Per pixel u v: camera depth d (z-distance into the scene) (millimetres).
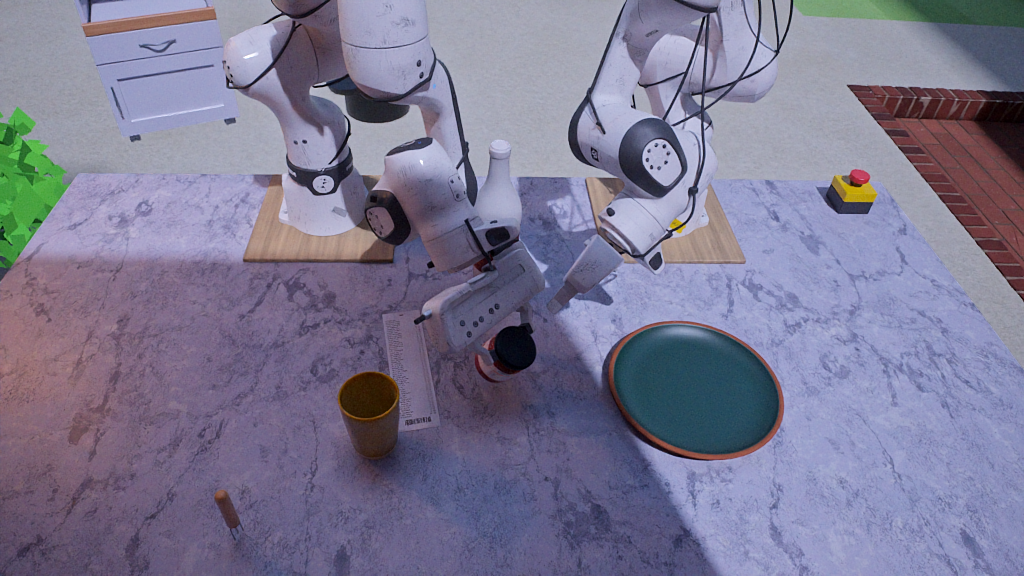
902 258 1331
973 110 3596
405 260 1266
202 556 842
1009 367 1129
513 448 977
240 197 1388
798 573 857
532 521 896
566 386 1064
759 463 975
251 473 930
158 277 1206
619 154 895
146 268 1221
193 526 870
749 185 1496
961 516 923
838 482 956
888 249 1350
